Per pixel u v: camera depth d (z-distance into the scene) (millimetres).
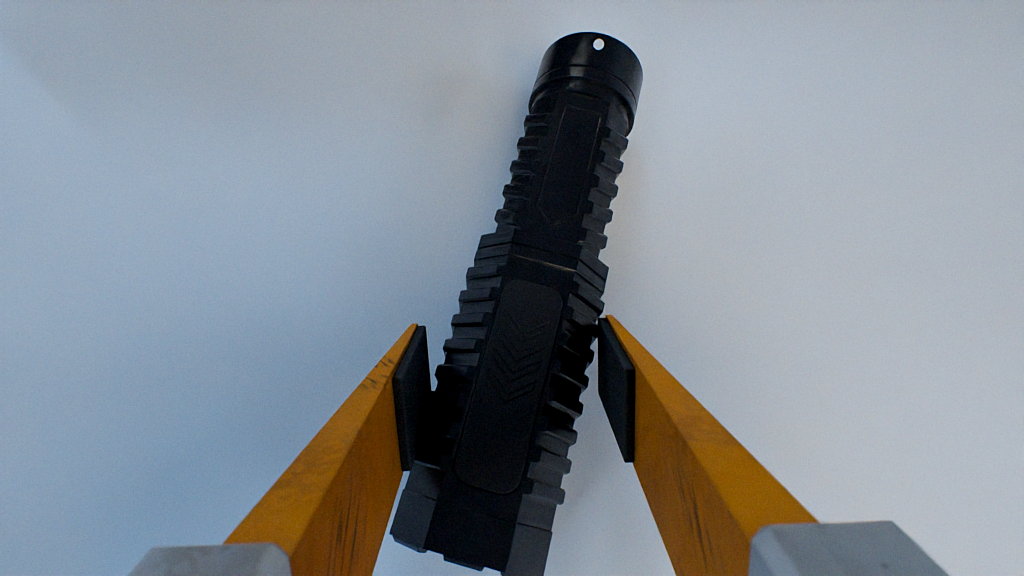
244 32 191
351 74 185
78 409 142
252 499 135
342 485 72
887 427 147
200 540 131
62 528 131
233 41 189
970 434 147
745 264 164
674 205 170
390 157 173
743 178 175
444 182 171
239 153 172
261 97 180
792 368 152
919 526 138
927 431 147
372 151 174
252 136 175
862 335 156
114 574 128
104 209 163
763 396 149
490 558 103
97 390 144
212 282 156
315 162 172
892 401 150
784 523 56
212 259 159
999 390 152
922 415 148
